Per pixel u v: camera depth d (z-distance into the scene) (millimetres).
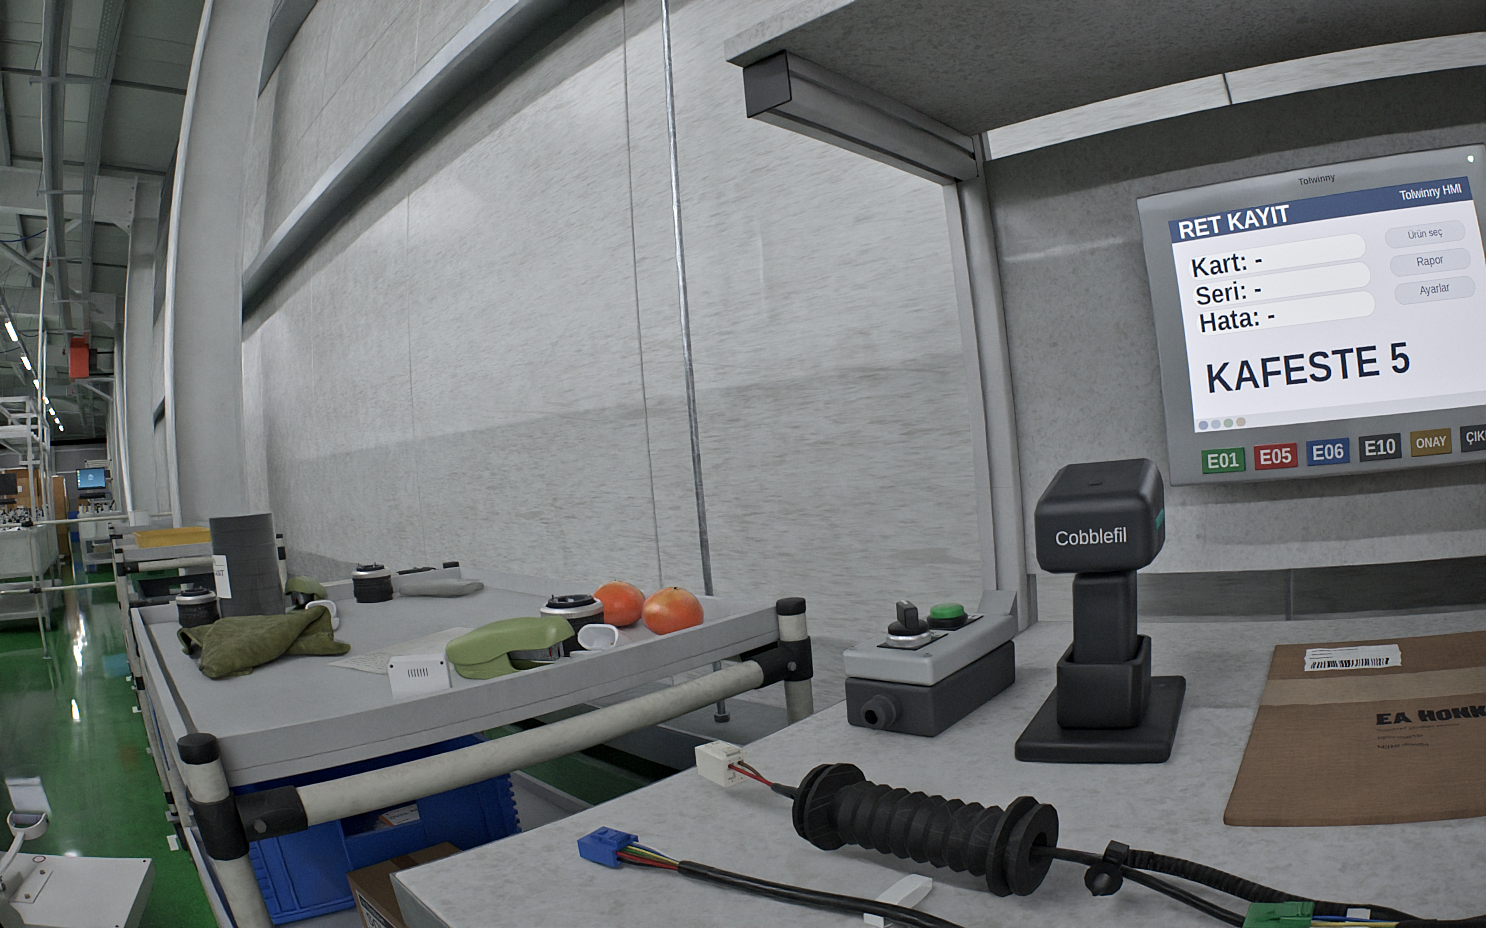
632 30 1378
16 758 2095
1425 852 201
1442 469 452
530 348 1615
